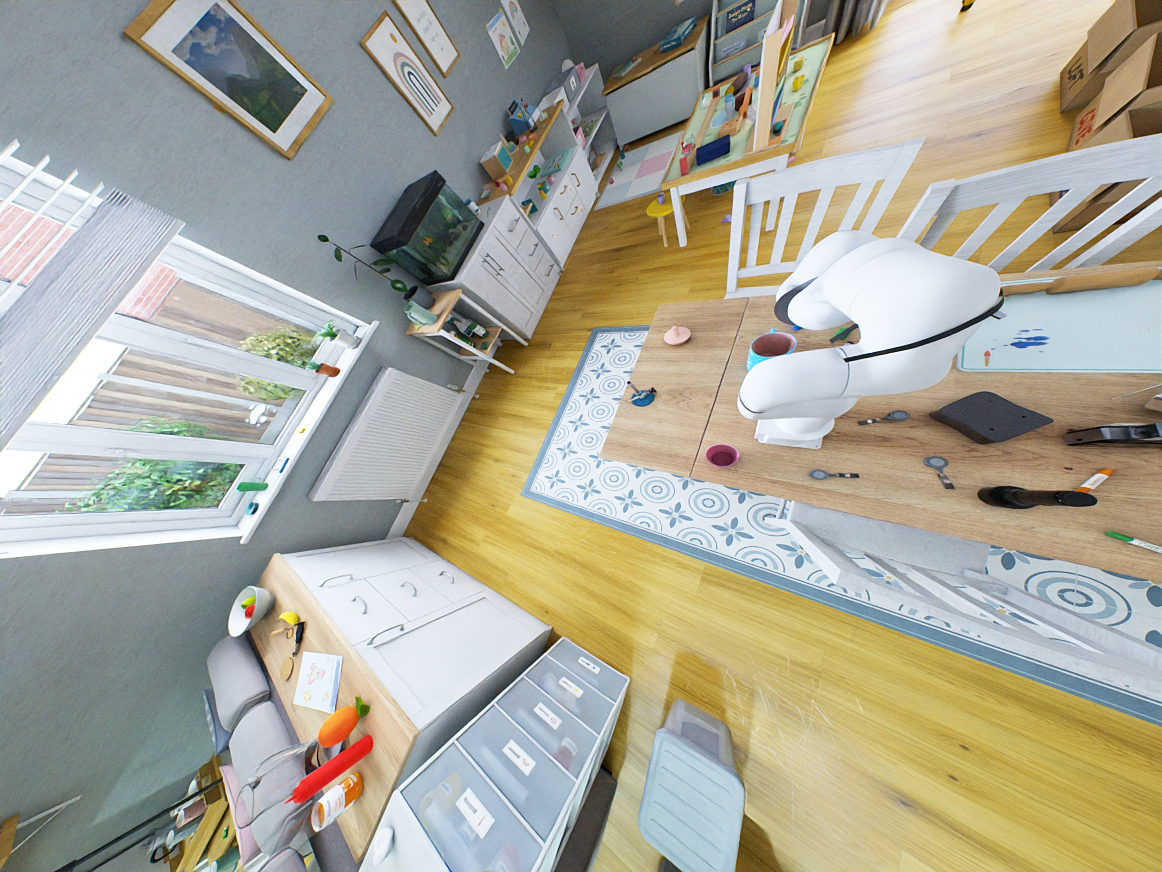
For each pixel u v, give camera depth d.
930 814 0.824
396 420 1.895
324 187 1.424
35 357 0.932
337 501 1.834
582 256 2.483
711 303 0.909
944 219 0.637
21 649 1.073
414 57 1.574
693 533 1.348
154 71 1.003
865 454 0.610
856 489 0.597
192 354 1.316
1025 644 0.353
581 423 1.864
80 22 0.889
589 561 1.526
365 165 1.530
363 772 0.832
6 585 1.018
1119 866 0.689
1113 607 0.807
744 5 1.939
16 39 0.828
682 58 2.095
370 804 0.788
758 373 0.332
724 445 0.660
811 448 0.656
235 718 1.066
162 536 1.332
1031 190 0.556
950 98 1.518
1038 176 0.533
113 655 1.253
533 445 1.985
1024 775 0.781
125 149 0.996
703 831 0.851
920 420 0.590
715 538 1.301
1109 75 1.149
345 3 1.327
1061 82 1.306
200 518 1.477
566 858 0.865
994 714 0.833
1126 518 0.443
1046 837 0.739
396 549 1.928
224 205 1.194
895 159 0.665
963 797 0.810
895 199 1.465
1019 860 0.744
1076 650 0.361
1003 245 1.202
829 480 0.622
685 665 1.192
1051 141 1.252
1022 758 0.791
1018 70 1.415
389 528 2.178
